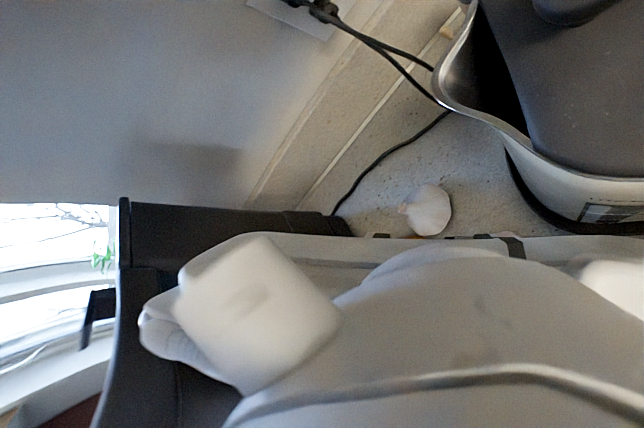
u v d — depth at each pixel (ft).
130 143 0.975
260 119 1.230
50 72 0.676
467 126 1.054
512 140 0.347
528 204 0.793
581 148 0.234
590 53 0.223
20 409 2.487
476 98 0.423
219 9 0.784
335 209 1.509
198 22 0.782
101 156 0.936
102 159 0.948
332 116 1.314
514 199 0.894
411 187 1.214
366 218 1.373
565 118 0.244
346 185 1.493
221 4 0.773
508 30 0.296
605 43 0.216
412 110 1.249
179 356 0.205
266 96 1.153
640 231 0.572
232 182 1.447
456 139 1.085
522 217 0.864
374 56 1.145
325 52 1.111
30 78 0.673
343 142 1.489
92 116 0.808
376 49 0.789
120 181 1.074
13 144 0.774
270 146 1.381
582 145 0.233
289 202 1.687
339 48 1.123
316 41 1.053
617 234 0.596
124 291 0.566
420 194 1.029
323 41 1.066
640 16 0.205
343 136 1.454
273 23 0.917
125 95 0.825
